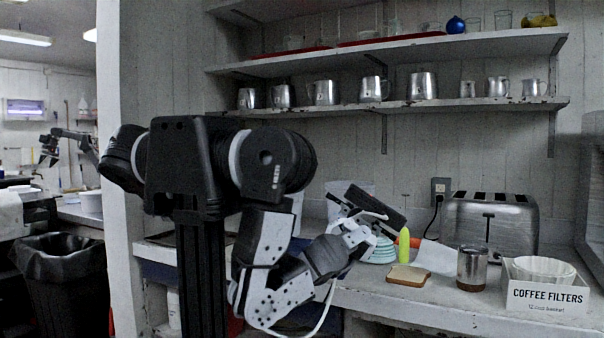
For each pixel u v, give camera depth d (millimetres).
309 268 569
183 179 543
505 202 1007
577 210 1105
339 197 1287
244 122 1850
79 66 4948
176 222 593
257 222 505
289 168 490
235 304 513
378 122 1507
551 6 1152
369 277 955
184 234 591
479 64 1297
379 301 842
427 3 1364
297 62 1395
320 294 919
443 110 1290
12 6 3155
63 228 2050
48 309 1581
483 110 1268
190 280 597
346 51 1243
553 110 1135
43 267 1448
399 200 1494
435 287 883
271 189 497
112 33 1220
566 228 1188
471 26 1296
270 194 497
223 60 1688
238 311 532
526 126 1241
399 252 1062
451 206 1069
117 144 615
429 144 1415
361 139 1550
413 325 841
